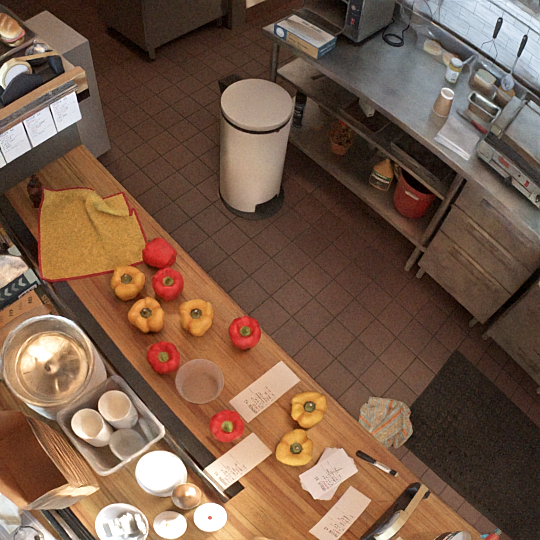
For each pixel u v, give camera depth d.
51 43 2.478
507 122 1.687
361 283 2.545
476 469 1.838
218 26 3.914
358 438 1.110
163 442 1.135
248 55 3.701
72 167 1.675
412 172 2.248
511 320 1.928
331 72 2.177
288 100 2.382
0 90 1.282
